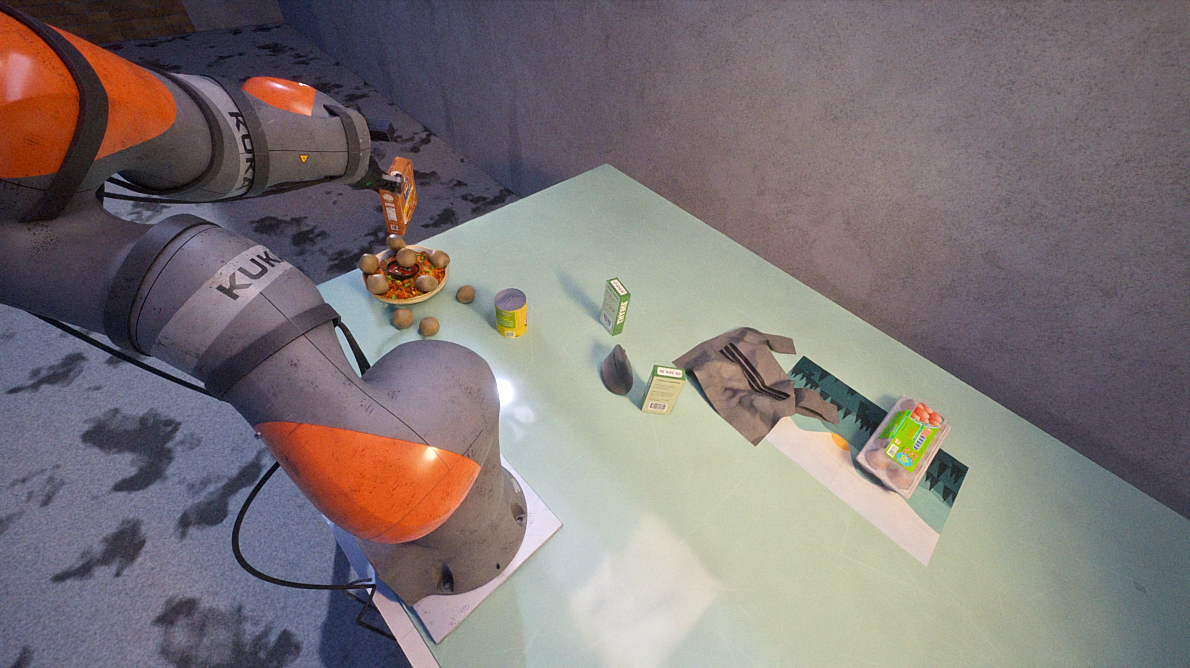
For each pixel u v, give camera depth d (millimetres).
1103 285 1124
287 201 2641
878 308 1565
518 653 699
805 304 1290
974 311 1358
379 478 415
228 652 1299
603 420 979
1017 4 1000
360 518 419
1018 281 1244
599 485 885
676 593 775
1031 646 779
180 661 1276
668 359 1108
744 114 1568
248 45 3979
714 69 1565
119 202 2487
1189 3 848
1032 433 1075
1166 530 947
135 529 1475
